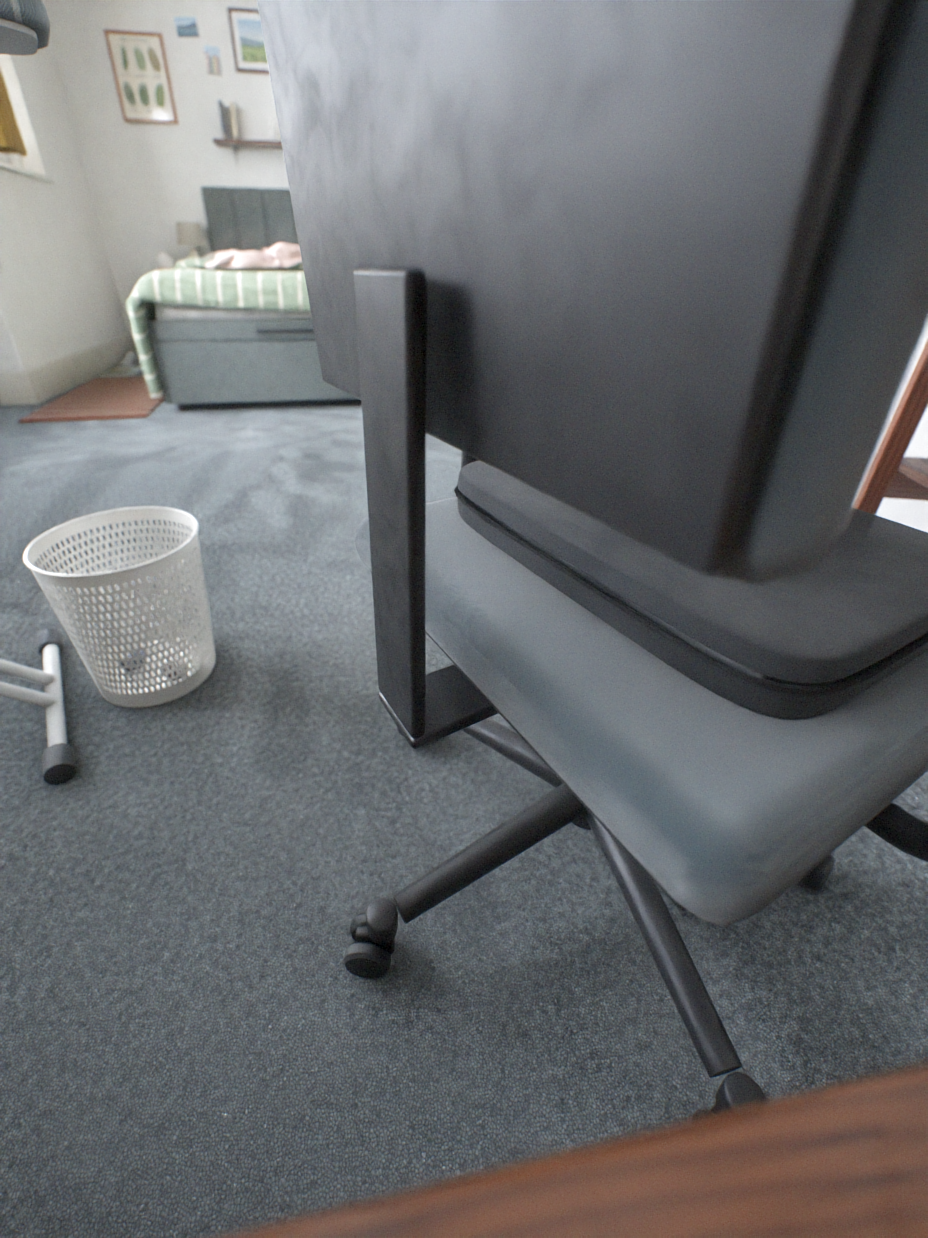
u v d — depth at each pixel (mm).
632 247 159
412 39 215
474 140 202
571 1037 530
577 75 157
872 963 588
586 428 200
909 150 115
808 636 304
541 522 437
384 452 303
